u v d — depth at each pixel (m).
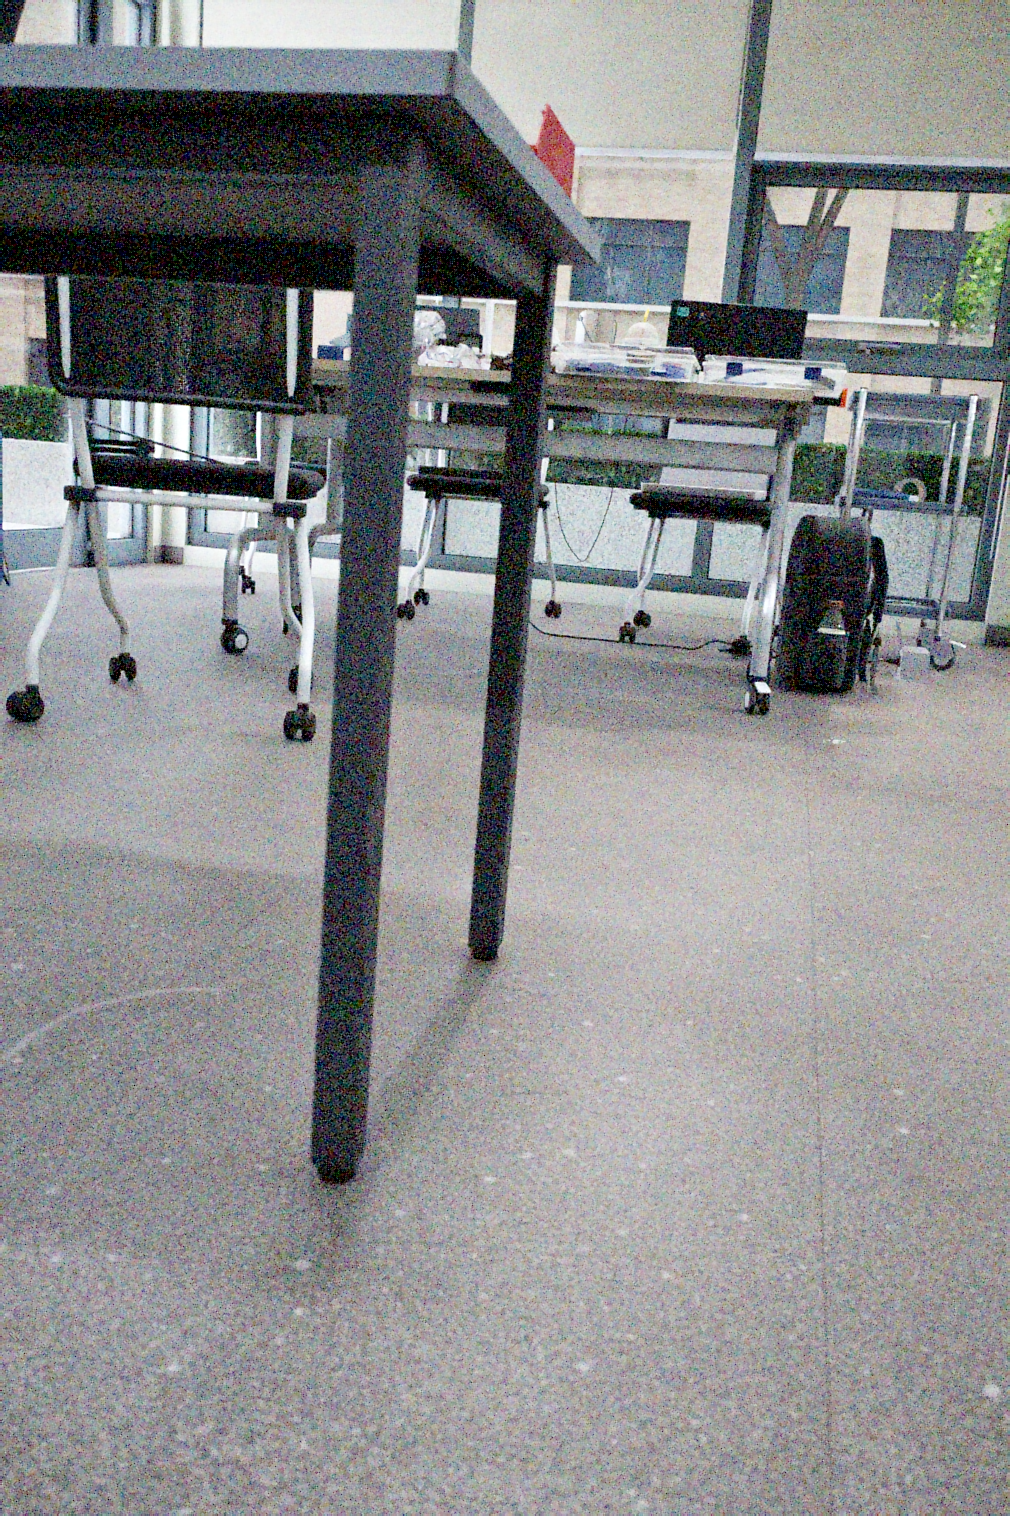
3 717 2.283
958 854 1.882
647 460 3.098
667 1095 1.067
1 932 1.302
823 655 3.246
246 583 4.563
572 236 1.085
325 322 3.536
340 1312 0.764
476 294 1.203
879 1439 0.695
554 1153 0.962
